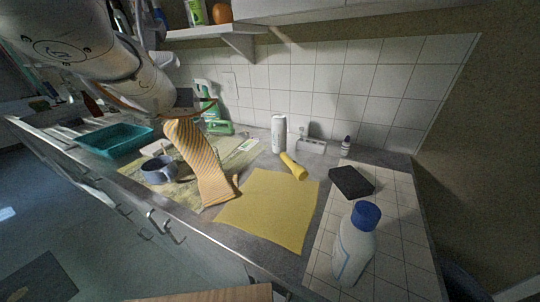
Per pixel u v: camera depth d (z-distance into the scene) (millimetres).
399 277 329
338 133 761
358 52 576
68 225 1518
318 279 333
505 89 471
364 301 302
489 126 525
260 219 452
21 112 1652
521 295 754
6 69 2577
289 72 719
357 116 685
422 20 475
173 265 1194
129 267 1197
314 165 641
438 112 561
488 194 621
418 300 299
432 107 562
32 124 1405
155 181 561
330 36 592
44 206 1725
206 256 660
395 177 564
